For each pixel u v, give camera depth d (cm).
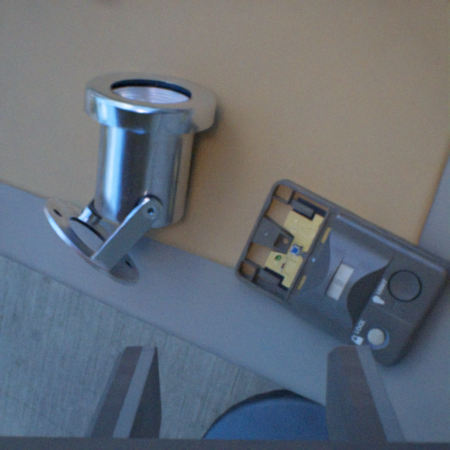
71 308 156.5
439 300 48.1
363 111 47.6
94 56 55.9
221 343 56.5
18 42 58.9
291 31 48.6
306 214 50.3
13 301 163.8
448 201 46.5
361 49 46.8
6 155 62.0
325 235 50.1
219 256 54.8
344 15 46.8
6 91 60.5
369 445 11.1
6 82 60.3
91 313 154.4
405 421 51.0
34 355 164.5
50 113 59.0
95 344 155.7
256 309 54.4
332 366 16.7
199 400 146.7
